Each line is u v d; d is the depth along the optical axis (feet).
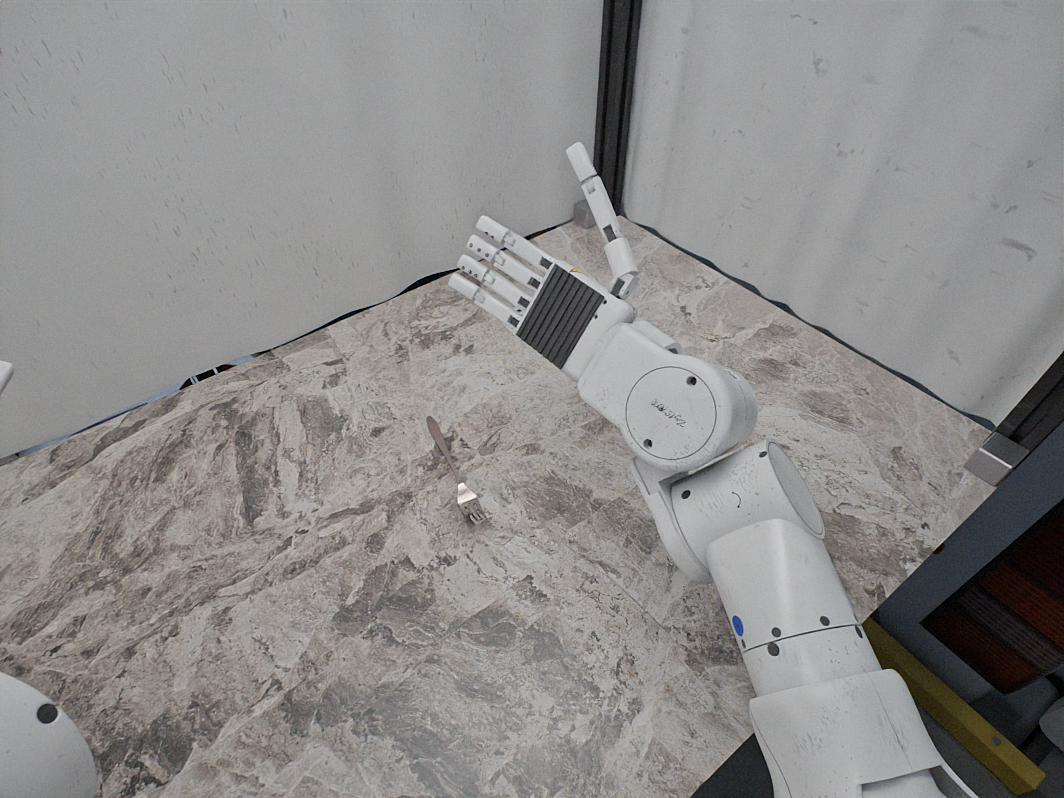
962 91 1.953
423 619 1.893
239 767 1.628
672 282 3.065
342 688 1.759
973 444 2.293
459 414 2.488
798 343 2.717
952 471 2.212
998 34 1.819
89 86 1.888
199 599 1.965
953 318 2.294
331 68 2.256
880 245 2.390
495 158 2.950
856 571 1.955
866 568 1.961
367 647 1.838
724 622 1.855
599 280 3.098
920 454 2.269
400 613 1.909
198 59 1.991
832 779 1.035
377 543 2.085
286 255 2.588
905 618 4.176
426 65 2.471
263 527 2.145
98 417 2.521
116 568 2.053
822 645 1.145
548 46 2.778
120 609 1.951
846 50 2.149
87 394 2.438
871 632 4.142
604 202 1.590
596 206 1.602
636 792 1.558
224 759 1.643
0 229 1.954
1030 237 1.980
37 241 2.034
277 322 2.748
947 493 2.148
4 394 2.258
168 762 1.643
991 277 2.126
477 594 1.944
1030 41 1.754
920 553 1.992
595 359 1.472
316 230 2.623
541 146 3.099
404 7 2.302
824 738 1.062
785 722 1.119
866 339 2.612
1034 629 3.369
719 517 1.339
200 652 1.846
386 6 2.274
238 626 1.898
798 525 1.267
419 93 2.537
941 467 2.225
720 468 1.391
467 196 2.962
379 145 2.568
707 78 2.661
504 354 2.733
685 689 1.725
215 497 2.242
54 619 1.936
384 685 1.760
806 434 2.354
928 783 1.045
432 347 2.783
